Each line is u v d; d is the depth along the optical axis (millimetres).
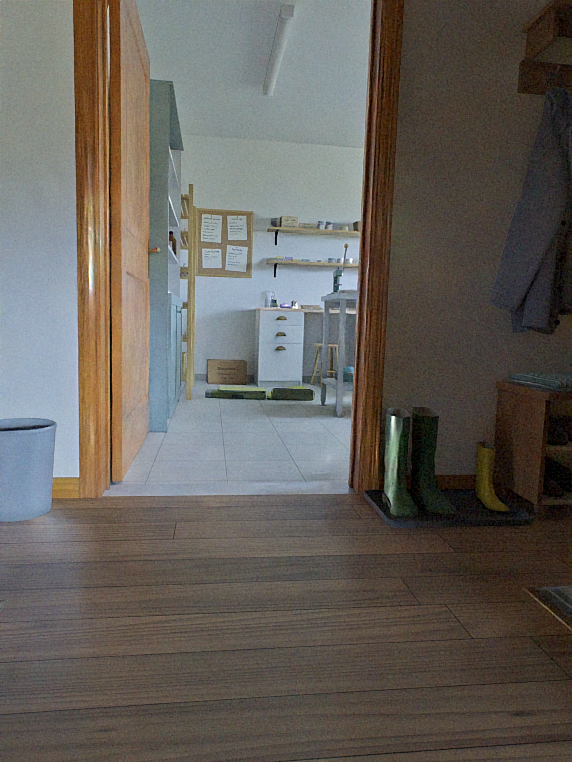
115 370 2156
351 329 6020
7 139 1865
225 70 4190
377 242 2057
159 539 1667
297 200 5889
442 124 2054
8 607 1259
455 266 2124
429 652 1137
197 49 3880
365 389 2121
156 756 847
